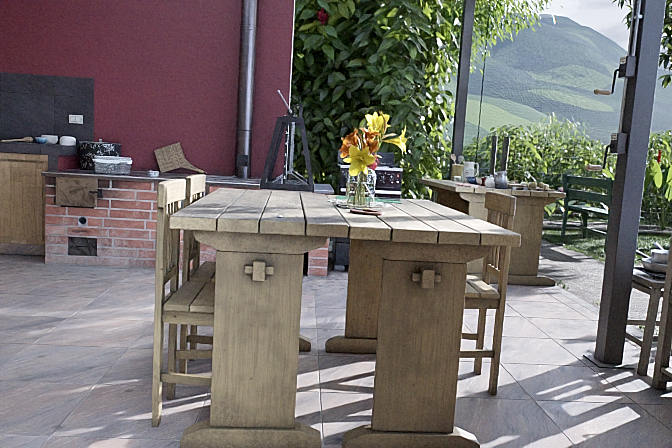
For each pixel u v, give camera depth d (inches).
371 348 118.79
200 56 211.89
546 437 87.49
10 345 111.76
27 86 209.67
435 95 313.81
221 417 77.87
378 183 196.98
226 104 214.37
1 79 208.94
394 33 250.46
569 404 100.08
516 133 446.28
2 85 209.19
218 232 74.68
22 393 91.53
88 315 133.30
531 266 195.07
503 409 96.41
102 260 183.48
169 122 214.07
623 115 117.45
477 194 190.30
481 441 84.99
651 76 114.27
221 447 77.71
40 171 191.92
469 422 90.87
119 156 204.92
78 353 109.71
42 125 211.53
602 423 93.46
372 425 79.42
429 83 286.77
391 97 262.06
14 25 207.36
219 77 213.11
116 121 213.05
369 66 251.06
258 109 215.18
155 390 82.52
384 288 77.16
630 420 95.23
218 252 75.22
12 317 128.59
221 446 77.69
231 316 76.34
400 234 72.02
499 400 99.93
